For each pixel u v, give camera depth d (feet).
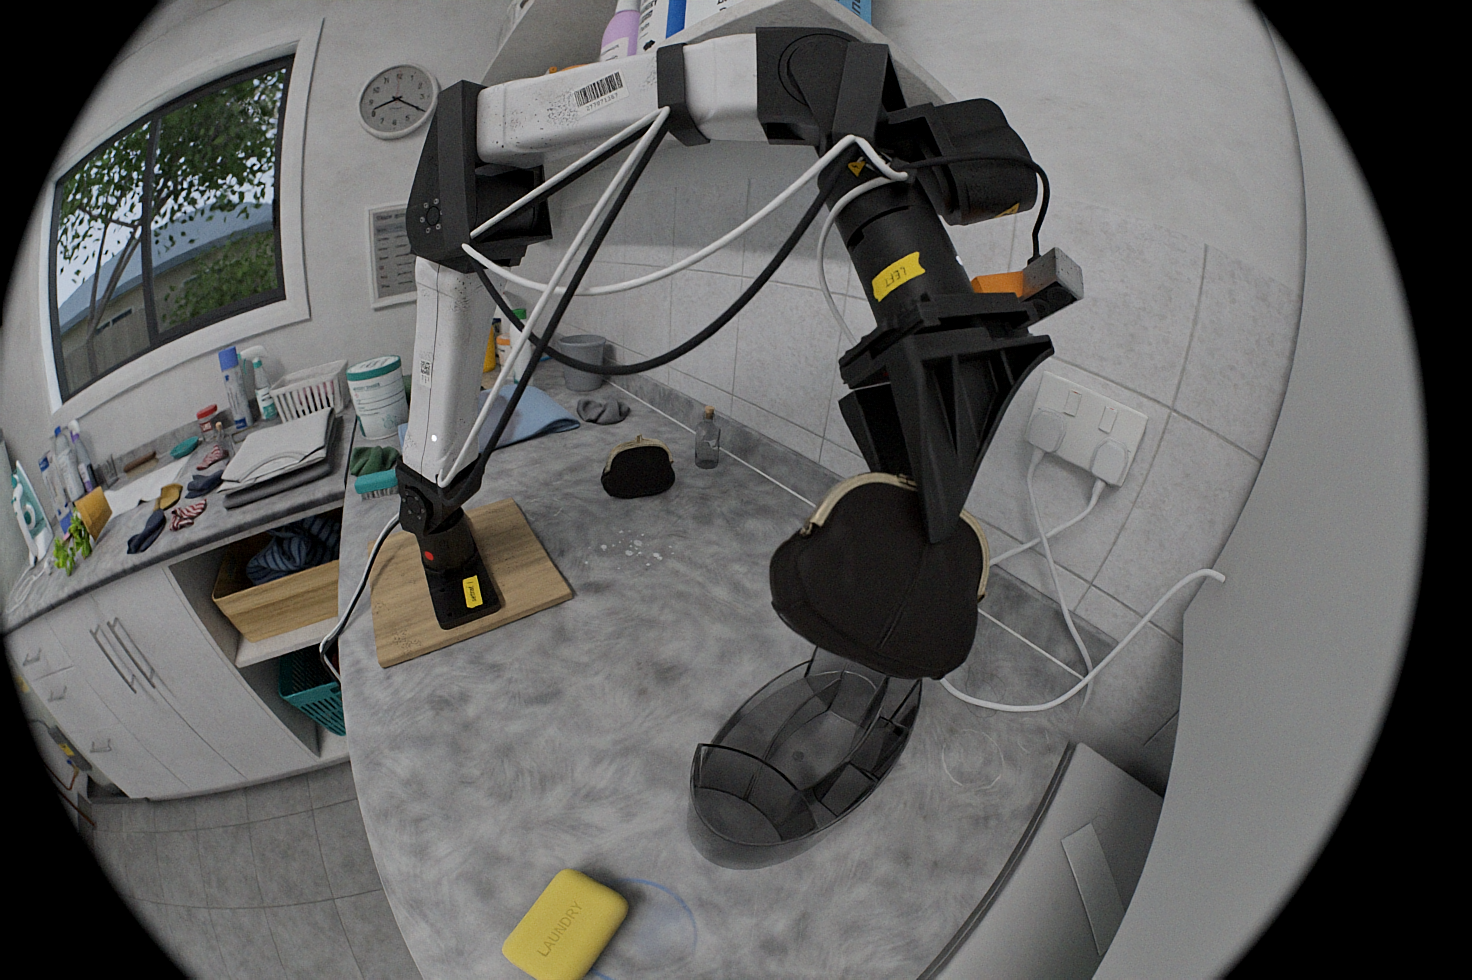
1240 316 0.511
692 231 2.320
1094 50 0.512
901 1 0.908
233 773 1.696
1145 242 0.709
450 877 0.601
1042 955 0.408
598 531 1.830
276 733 2.025
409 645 1.142
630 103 0.621
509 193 0.835
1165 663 0.854
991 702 1.087
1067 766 0.978
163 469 1.793
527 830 0.761
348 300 3.092
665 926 0.596
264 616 1.967
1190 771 0.319
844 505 0.593
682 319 2.628
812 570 0.562
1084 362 1.004
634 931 0.578
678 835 0.803
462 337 0.961
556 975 0.410
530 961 0.426
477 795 0.813
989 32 0.754
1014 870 0.710
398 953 1.344
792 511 2.049
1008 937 0.510
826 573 0.560
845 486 0.596
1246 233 0.398
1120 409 0.899
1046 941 0.444
